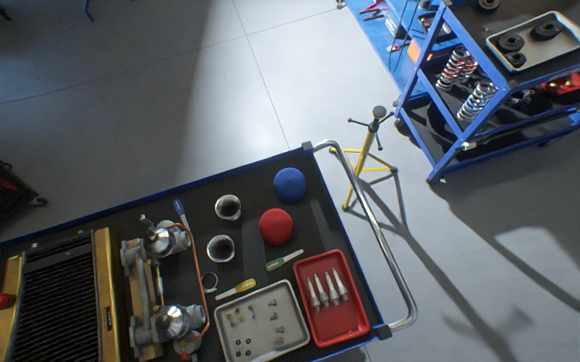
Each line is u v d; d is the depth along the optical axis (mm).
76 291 838
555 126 1696
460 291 1588
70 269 862
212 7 2532
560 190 1761
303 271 862
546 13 1152
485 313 1543
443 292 1592
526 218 1711
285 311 825
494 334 1507
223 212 907
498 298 1565
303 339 793
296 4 2483
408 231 1724
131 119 2144
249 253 893
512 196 1763
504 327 1516
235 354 793
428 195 1797
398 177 1852
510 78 1094
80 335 794
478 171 1835
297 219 923
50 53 2441
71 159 2049
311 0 2490
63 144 2100
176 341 751
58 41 2488
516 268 1615
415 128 1746
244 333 811
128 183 1952
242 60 2289
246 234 915
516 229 1691
